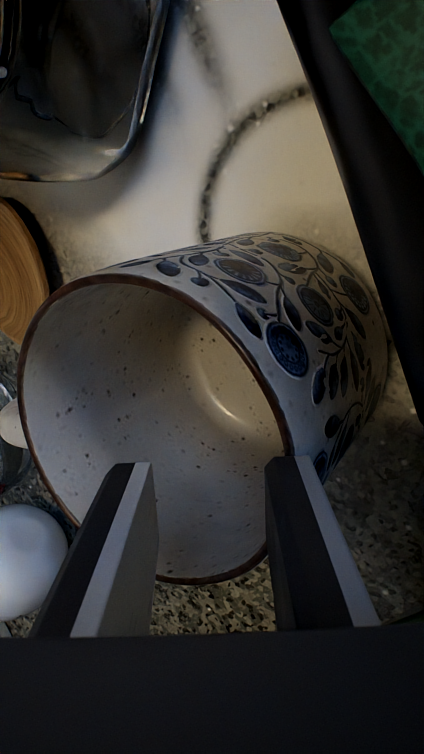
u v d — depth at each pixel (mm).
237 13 176
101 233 234
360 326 161
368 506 216
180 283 119
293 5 78
